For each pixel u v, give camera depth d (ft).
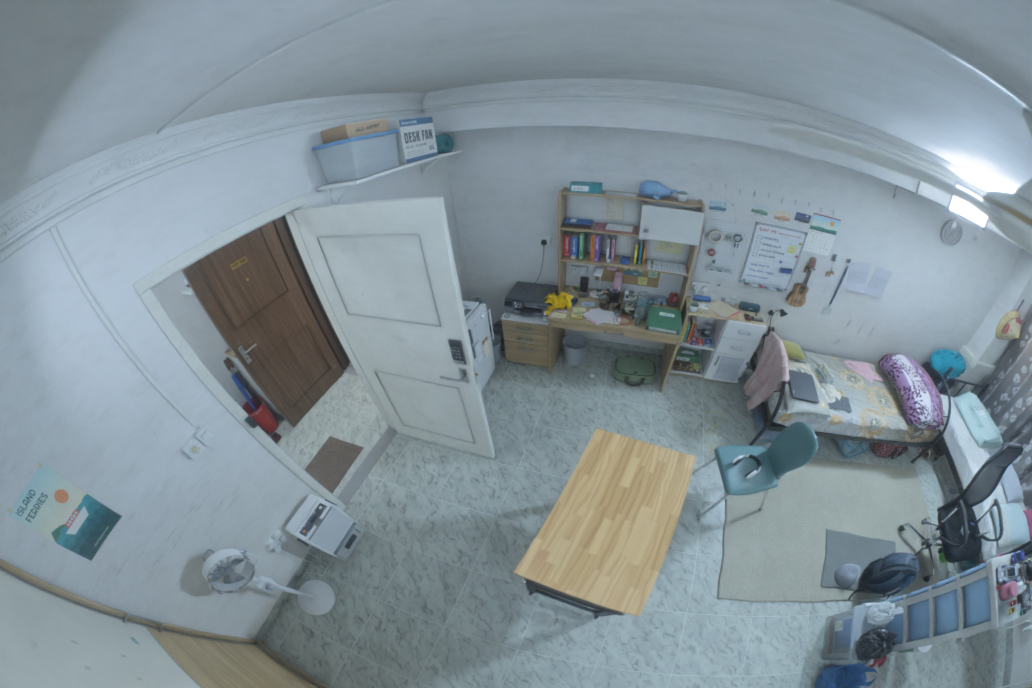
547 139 7.426
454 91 6.101
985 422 4.301
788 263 7.422
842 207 5.808
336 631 4.788
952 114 0.921
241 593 4.161
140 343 2.854
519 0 1.298
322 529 5.469
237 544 4.308
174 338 3.304
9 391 1.163
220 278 6.341
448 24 1.691
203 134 2.716
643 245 8.642
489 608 5.399
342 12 1.096
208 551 3.432
